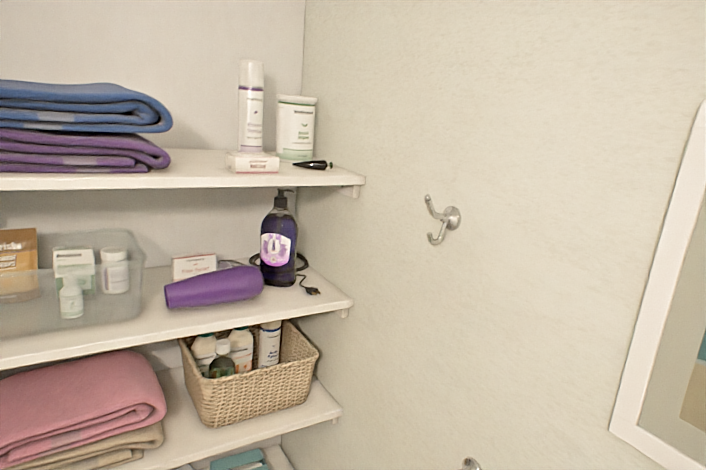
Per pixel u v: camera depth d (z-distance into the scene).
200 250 1.342
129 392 1.051
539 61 0.712
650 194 0.597
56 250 1.038
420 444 1.018
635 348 0.603
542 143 0.717
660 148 0.585
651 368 0.591
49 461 0.977
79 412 1.000
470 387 0.880
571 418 0.712
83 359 1.164
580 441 0.703
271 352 1.364
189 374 1.232
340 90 1.184
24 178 0.792
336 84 1.197
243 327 1.305
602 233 0.650
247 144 1.142
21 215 1.116
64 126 0.828
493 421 0.840
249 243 1.408
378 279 1.104
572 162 0.679
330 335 1.322
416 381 1.013
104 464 1.026
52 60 1.066
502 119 0.775
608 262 0.646
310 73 1.307
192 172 0.961
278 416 1.233
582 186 0.669
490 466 0.855
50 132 0.874
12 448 0.945
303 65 1.338
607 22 0.628
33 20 1.035
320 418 1.252
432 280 0.945
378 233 1.090
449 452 0.943
